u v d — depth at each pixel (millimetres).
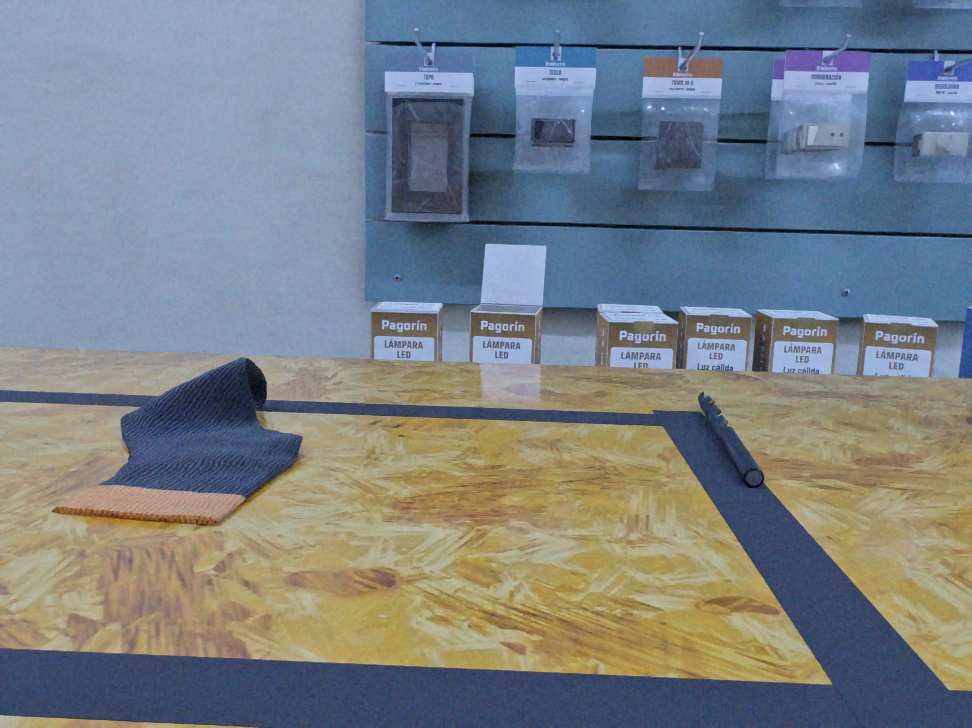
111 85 1034
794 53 882
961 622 267
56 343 1096
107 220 1063
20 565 290
